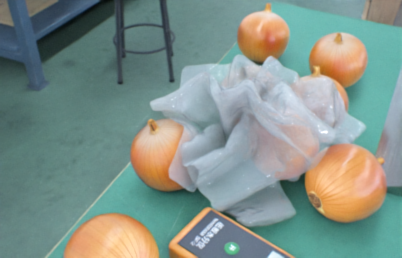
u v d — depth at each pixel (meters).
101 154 1.770
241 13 2.725
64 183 1.651
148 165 0.474
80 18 2.658
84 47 2.401
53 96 2.062
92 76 2.190
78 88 2.112
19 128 1.887
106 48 2.395
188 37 2.493
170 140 0.474
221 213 0.496
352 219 0.456
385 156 0.560
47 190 1.624
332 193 0.444
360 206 0.443
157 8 2.768
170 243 0.436
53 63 2.277
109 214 0.400
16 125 1.902
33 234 1.477
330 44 0.637
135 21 2.634
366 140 0.591
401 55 0.757
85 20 2.639
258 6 2.801
